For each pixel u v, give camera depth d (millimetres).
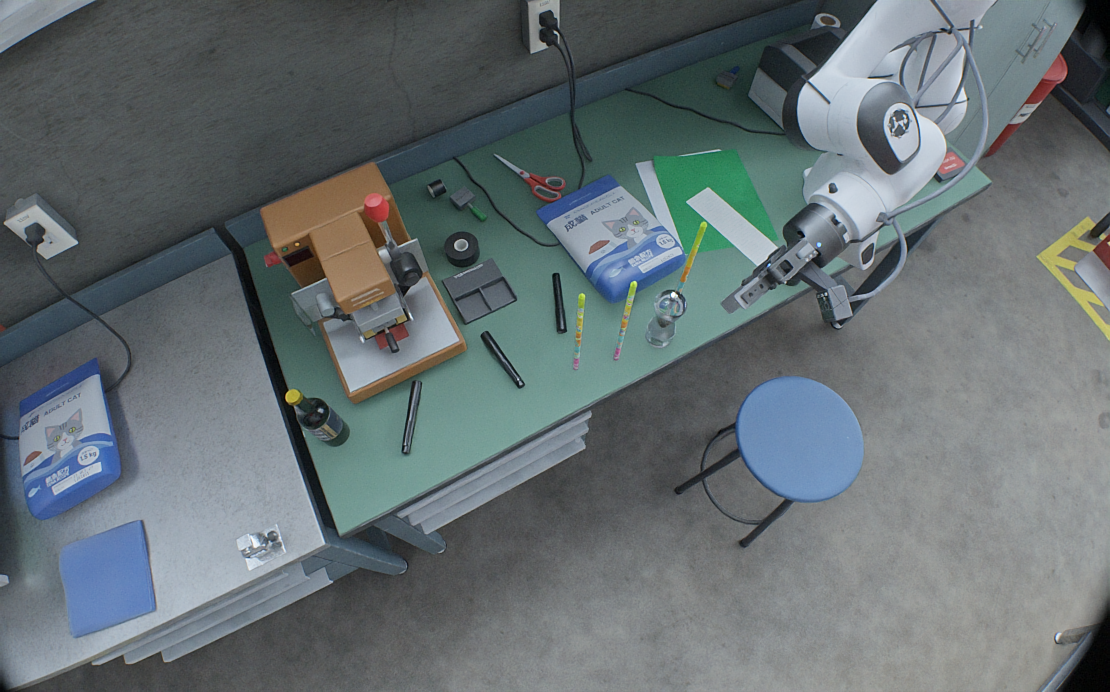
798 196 1252
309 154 1190
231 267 1213
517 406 1040
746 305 667
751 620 1549
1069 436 1742
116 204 1039
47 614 873
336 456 1006
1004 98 1728
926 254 2115
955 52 609
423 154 1281
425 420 1033
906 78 900
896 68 913
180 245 1148
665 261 1093
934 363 1897
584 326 1114
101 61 822
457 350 1062
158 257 1136
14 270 1016
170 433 1035
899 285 2052
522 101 1310
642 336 1099
